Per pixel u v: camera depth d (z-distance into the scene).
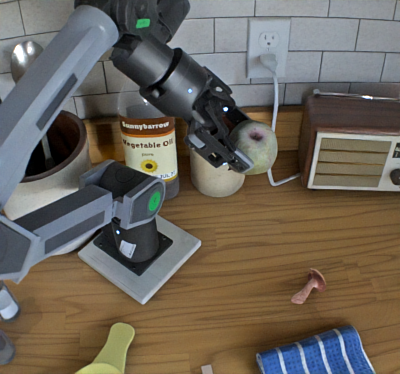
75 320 0.635
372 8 0.718
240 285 0.680
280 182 0.825
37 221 0.462
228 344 0.611
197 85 0.540
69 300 0.659
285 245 0.731
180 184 0.829
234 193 0.813
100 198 0.541
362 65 0.799
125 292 0.671
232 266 0.705
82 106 0.811
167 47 0.530
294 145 0.886
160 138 0.705
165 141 0.711
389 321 0.625
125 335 0.605
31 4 0.662
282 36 0.743
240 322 0.636
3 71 0.739
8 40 0.700
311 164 0.762
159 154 0.726
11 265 0.385
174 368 0.586
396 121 0.722
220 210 0.785
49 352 0.596
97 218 0.533
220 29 0.733
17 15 0.671
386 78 0.823
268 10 0.715
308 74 0.807
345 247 0.726
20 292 0.665
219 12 0.711
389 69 0.809
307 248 0.726
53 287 0.674
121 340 0.599
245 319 0.639
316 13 0.722
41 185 0.605
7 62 0.728
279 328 0.627
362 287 0.670
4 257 0.373
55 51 0.411
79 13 0.420
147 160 0.734
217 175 0.765
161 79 0.564
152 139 0.704
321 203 0.794
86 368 0.566
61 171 0.613
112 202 0.561
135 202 0.566
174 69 0.522
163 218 0.757
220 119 0.575
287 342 0.611
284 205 0.792
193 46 0.751
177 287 0.678
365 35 0.756
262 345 0.609
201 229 0.757
